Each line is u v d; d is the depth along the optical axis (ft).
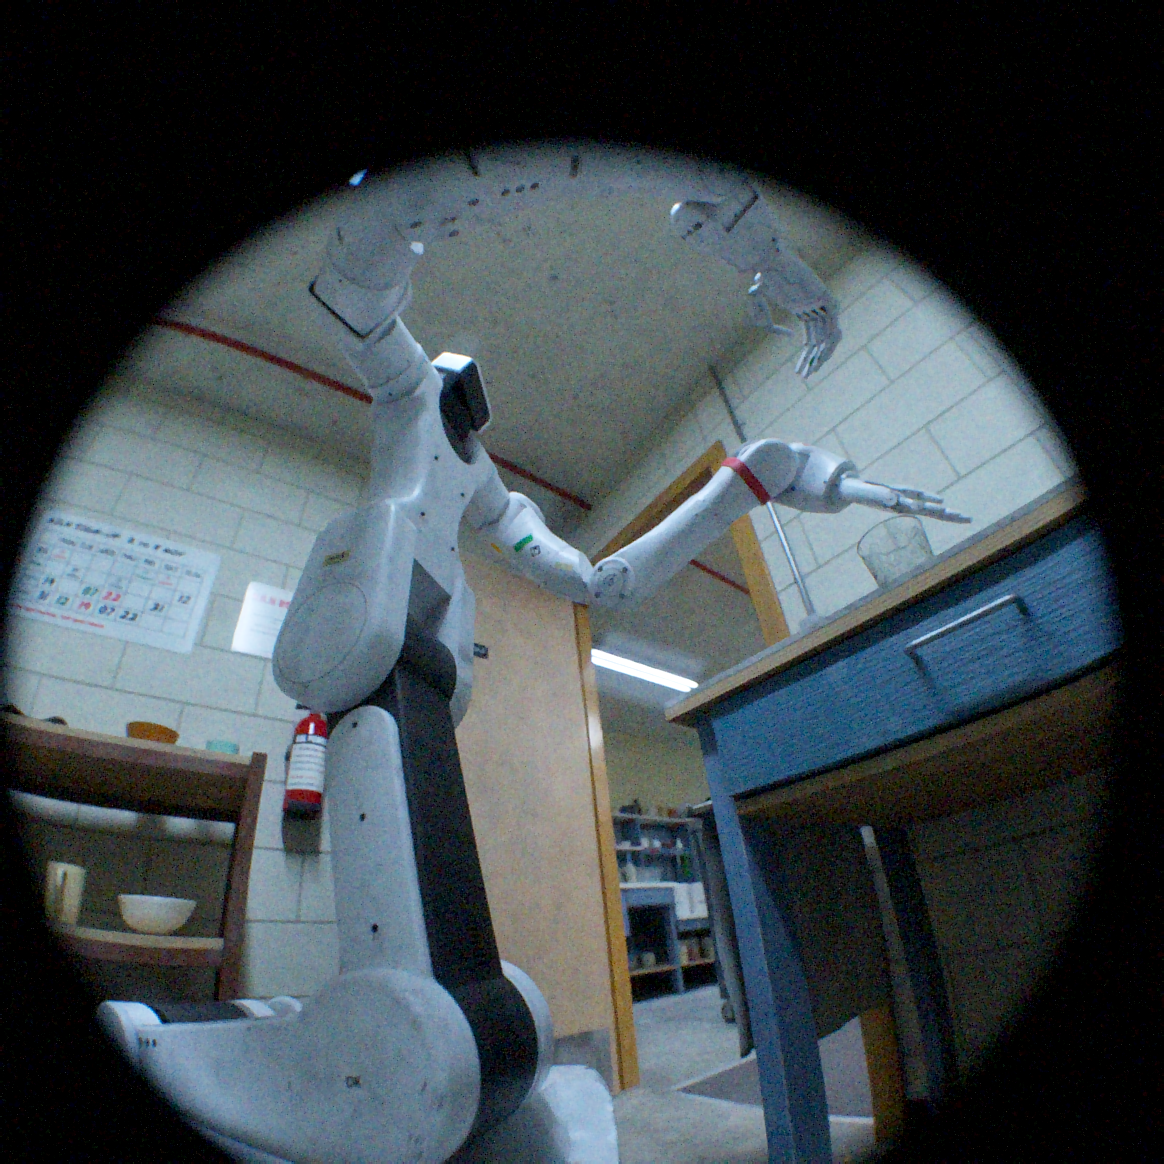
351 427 6.443
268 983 3.943
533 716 6.297
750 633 12.106
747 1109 4.073
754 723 2.104
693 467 5.940
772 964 1.902
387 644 1.667
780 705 2.018
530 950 5.012
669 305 5.315
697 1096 4.599
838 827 3.048
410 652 1.778
